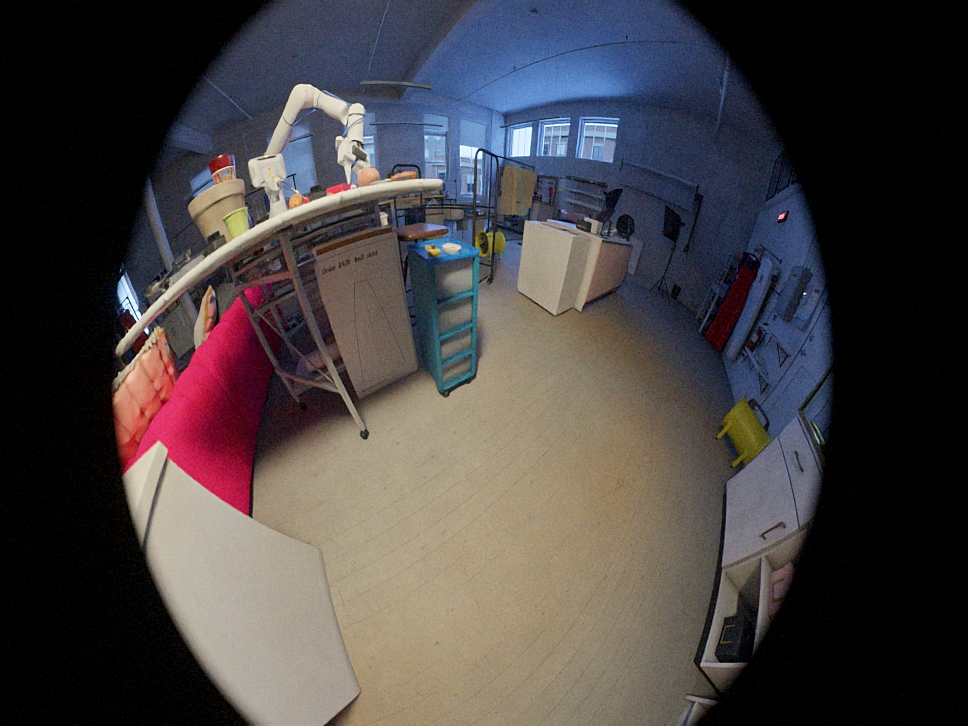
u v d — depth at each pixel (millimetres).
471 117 4961
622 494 759
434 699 277
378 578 544
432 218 3026
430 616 481
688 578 387
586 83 2356
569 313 1971
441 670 352
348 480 791
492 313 1855
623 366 1427
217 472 366
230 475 445
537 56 2001
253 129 1536
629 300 2550
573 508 750
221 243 230
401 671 330
